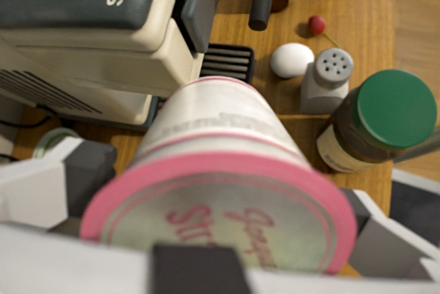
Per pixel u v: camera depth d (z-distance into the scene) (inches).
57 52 5.91
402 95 7.61
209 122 2.53
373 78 7.90
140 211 2.17
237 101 3.14
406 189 35.15
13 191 2.13
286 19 15.13
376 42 13.99
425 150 24.79
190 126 2.52
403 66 47.86
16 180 2.12
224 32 15.63
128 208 2.14
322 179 2.00
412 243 2.51
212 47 13.93
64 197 2.68
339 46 14.19
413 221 34.20
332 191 2.08
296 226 2.31
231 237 2.38
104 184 3.11
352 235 2.42
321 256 2.60
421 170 44.02
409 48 48.27
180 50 6.01
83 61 6.18
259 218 2.24
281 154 2.17
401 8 50.00
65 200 2.71
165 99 13.45
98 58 5.85
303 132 13.76
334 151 10.70
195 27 5.87
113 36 4.84
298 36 14.81
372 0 14.48
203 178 1.97
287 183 2.02
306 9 15.04
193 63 7.17
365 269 2.96
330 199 2.13
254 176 1.97
